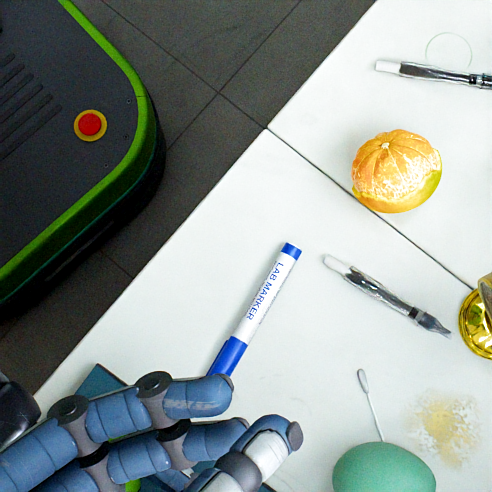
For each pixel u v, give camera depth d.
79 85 1.614
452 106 0.951
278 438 0.397
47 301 1.774
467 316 0.888
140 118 1.603
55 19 1.642
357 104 0.948
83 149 1.586
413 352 0.889
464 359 0.888
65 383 0.871
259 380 0.878
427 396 0.879
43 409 0.864
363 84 0.953
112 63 1.625
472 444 0.869
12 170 1.573
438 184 0.887
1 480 0.393
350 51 0.962
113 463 0.423
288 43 1.918
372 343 0.890
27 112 1.597
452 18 0.974
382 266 0.908
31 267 1.580
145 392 0.416
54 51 1.628
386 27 0.970
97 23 1.917
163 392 0.414
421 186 0.867
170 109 1.876
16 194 1.563
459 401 0.878
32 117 1.597
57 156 1.581
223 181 0.924
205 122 1.872
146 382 0.421
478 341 0.882
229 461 0.386
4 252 1.538
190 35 1.916
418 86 0.955
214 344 0.885
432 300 0.902
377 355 0.887
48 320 1.765
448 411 0.875
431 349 0.890
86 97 1.609
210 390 0.411
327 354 0.886
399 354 0.888
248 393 0.874
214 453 0.422
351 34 0.966
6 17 1.640
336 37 1.925
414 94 0.953
